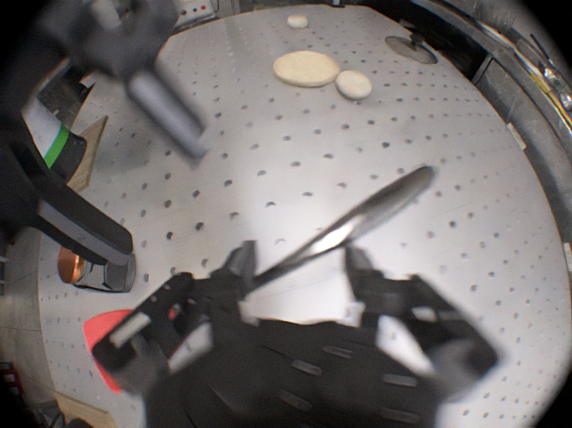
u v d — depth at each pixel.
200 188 0.285
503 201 0.244
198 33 0.520
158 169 0.305
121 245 0.057
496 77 0.298
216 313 0.060
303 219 0.259
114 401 0.180
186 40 0.506
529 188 0.246
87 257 0.050
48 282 0.249
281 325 0.064
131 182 0.303
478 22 0.269
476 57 0.501
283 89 0.346
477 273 0.214
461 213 0.245
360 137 0.297
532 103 0.217
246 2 0.675
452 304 0.059
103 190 0.305
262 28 0.475
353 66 0.368
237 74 0.378
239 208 0.270
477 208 0.245
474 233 0.233
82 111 0.449
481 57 0.507
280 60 0.362
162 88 0.051
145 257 0.256
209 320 0.056
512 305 0.185
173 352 0.068
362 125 0.305
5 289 0.938
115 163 0.325
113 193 0.300
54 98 0.594
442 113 0.314
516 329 0.168
